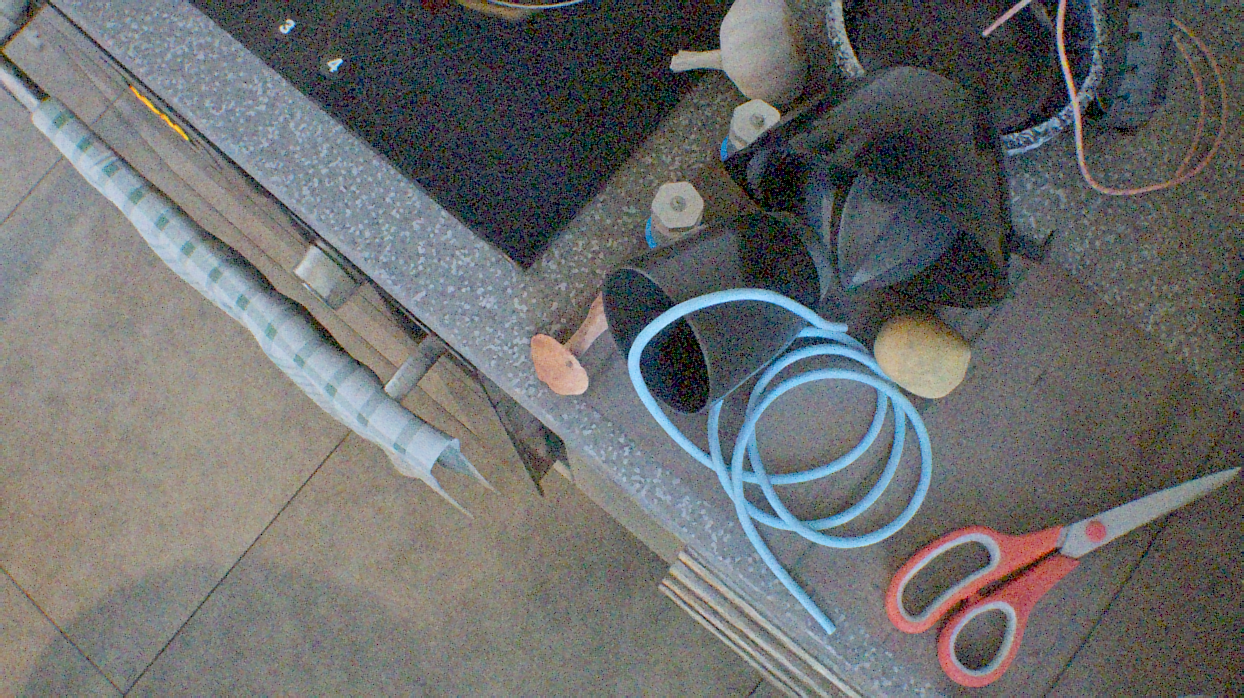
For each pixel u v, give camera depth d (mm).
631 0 679
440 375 876
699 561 720
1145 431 625
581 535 1520
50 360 1570
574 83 666
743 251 568
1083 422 626
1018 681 595
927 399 629
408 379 826
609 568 1511
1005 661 587
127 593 1499
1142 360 634
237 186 808
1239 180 662
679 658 1485
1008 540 601
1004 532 613
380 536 1519
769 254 572
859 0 668
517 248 644
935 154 527
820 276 593
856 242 564
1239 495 617
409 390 830
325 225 653
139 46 680
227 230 1613
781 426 625
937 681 595
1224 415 627
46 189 1628
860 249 562
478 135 659
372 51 671
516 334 639
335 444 1545
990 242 532
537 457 1136
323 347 827
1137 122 624
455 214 649
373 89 666
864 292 642
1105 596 605
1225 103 670
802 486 618
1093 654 598
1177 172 660
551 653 1486
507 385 640
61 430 1548
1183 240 653
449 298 644
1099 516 606
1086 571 608
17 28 897
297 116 668
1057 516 614
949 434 624
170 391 1561
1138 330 638
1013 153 624
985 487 618
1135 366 633
